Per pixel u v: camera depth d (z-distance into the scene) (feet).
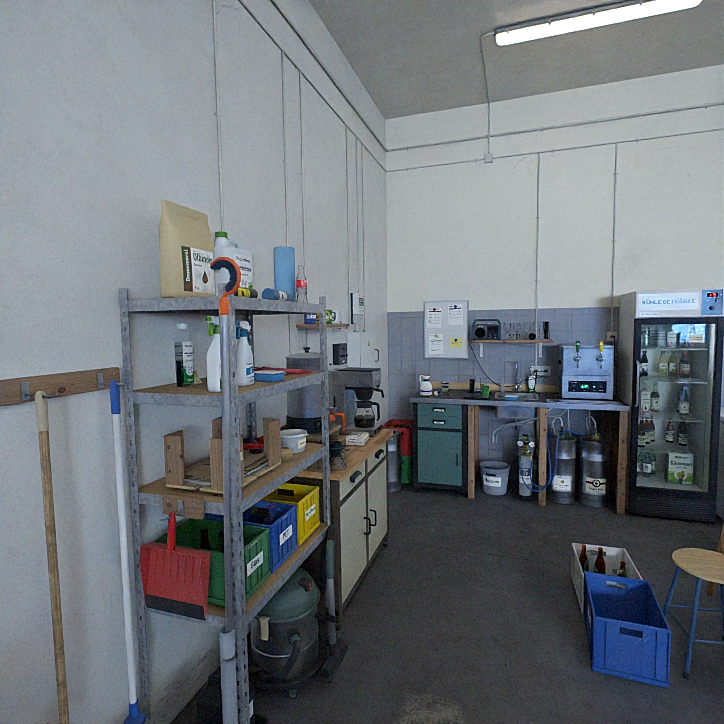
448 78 12.919
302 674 6.371
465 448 13.489
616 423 13.273
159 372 5.752
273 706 6.240
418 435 13.917
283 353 8.830
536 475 14.568
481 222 14.733
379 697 6.364
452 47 11.470
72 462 4.630
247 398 5.027
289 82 8.951
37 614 4.304
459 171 14.828
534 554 10.219
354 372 9.918
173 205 5.175
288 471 5.960
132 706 5.029
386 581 9.233
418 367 15.770
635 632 7.556
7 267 4.019
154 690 5.725
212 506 4.927
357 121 12.785
